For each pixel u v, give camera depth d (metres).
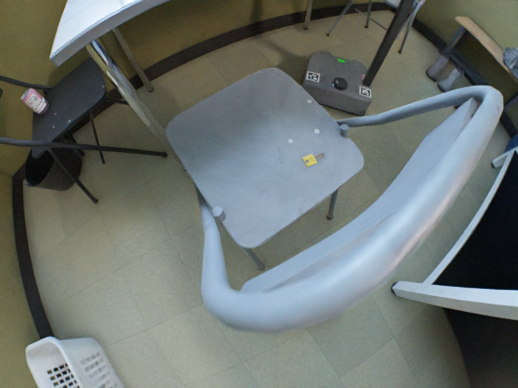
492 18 0.593
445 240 0.803
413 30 1.283
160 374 0.698
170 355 0.727
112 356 0.716
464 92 0.172
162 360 0.719
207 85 1.091
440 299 0.466
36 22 0.427
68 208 0.928
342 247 0.125
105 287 0.812
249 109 0.492
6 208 0.791
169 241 0.866
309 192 0.430
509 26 0.505
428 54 1.182
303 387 0.669
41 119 0.552
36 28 0.448
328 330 0.739
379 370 0.662
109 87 0.992
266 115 0.485
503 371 0.360
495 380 0.357
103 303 0.791
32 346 0.477
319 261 0.124
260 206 0.427
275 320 0.084
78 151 1.026
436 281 0.549
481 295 0.321
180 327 0.764
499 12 0.508
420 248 0.805
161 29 0.872
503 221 0.577
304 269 0.123
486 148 0.934
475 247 0.564
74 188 0.959
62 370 0.588
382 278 0.075
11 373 0.350
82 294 0.801
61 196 0.951
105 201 0.929
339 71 0.894
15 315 0.563
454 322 0.495
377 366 0.670
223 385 0.685
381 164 0.924
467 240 0.576
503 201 0.602
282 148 0.460
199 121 0.489
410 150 0.940
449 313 0.509
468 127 0.101
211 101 0.505
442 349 0.647
